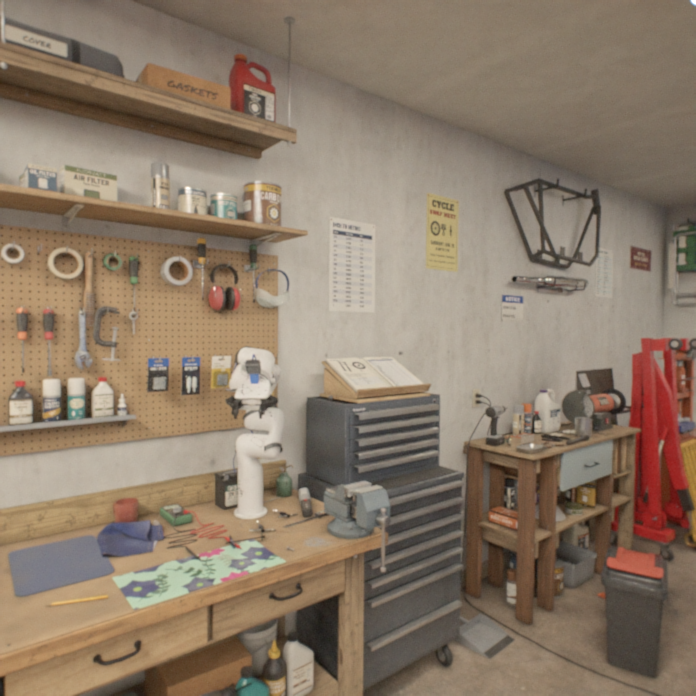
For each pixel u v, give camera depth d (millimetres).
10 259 1657
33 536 1758
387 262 2760
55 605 1337
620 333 4499
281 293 2358
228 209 2020
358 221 2627
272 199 2099
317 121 2451
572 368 4006
